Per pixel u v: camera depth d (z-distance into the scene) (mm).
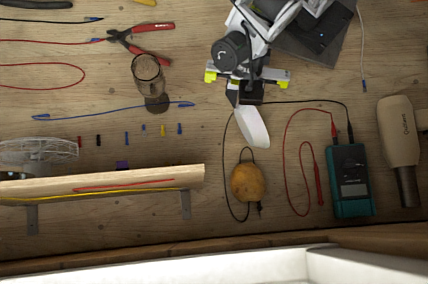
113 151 974
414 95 1019
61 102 990
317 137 995
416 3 1060
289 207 964
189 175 709
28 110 984
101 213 948
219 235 948
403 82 1024
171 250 598
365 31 1044
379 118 967
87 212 948
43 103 988
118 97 996
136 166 969
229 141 986
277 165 980
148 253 597
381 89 1020
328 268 465
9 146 890
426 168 989
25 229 938
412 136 932
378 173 984
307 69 1023
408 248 385
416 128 961
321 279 497
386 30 1046
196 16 1038
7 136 972
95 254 736
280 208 963
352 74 1024
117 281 546
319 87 1016
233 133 990
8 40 1009
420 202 931
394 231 568
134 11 1035
